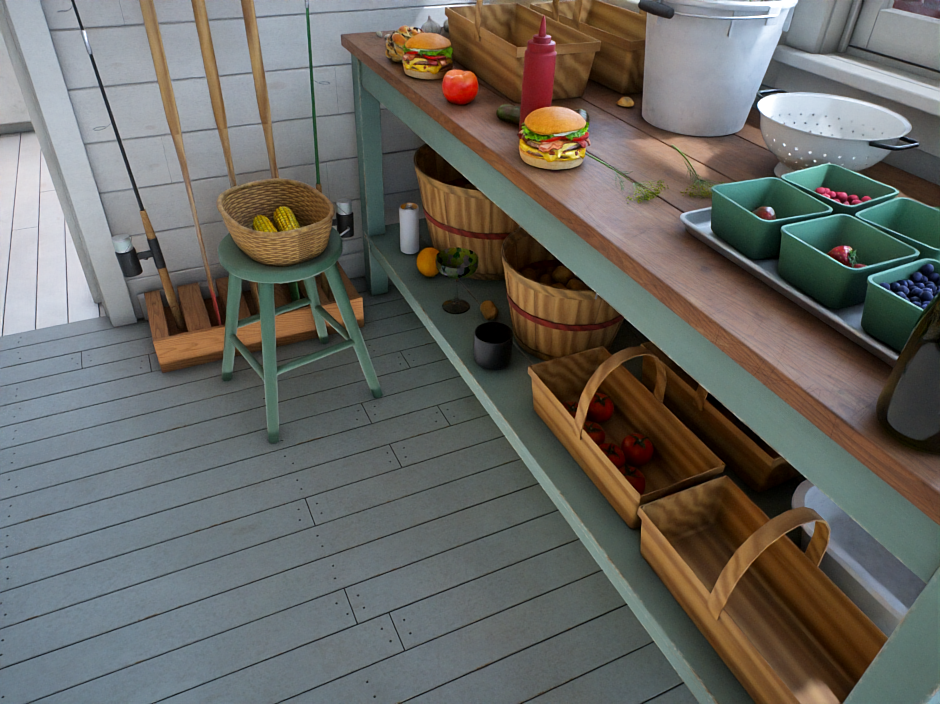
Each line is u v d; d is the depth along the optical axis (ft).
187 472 5.538
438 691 4.194
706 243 3.214
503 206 4.339
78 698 4.100
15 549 4.916
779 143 3.659
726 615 3.427
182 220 6.827
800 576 3.759
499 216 6.057
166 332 6.472
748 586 3.983
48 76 5.657
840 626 3.570
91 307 7.351
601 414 4.953
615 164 3.986
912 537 2.256
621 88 5.014
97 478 5.462
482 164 4.468
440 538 5.094
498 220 6.087
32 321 7.119
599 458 4.364
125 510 5.218
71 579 4.735
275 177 6.300
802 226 2.938
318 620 4.543
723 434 4.659
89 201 6.313
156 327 6.531
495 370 5.519
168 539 5.023
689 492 4.079
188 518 5.175
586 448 4.496
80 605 4.581
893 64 4.182
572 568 4.918
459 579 4.821
